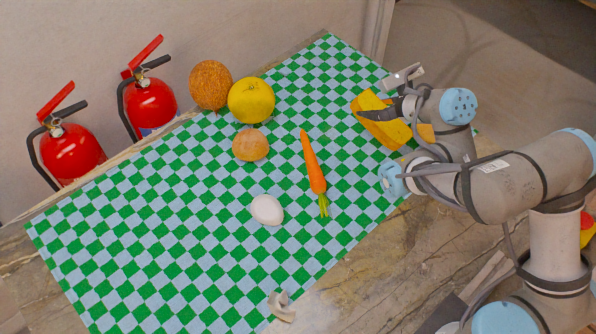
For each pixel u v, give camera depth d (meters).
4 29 0.945
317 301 0.869
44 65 1.061
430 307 0.860
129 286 0.886
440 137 0.755
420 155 0.736
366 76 1.230
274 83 1.215
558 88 2.312
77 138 1.102
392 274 0.900
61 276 0.898
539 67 2.405
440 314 0.807
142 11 1.159
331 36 1.325
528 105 2.242
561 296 0.605
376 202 0.997
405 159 0.728
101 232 0.956
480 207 0.535
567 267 0.598
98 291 0.880
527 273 0.628
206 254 0.926
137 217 0.977
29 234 0.953
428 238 0.946
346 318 0.849
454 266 0.909
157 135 1.112
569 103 2.250
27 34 0.987
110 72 1.207
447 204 0.608
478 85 2.325
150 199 1.003
